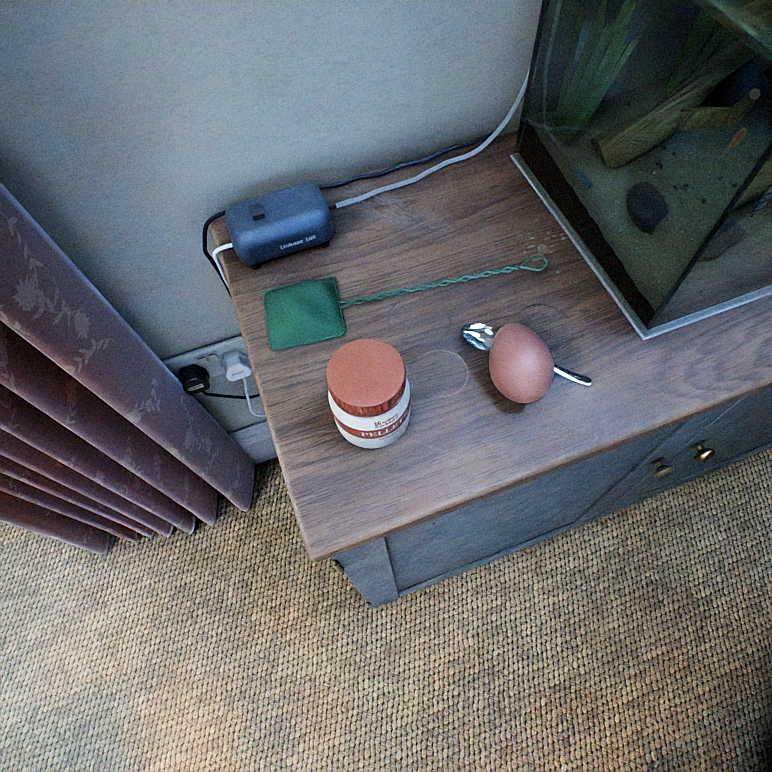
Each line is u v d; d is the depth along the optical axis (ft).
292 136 2.055
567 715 3.417
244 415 3.737
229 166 2.070
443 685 3.537
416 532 2.043
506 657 3.593
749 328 1.796
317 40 1.783
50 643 3.785
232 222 1.918
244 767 3.382
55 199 1.930
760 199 1.284
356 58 1.881
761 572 3.742
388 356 1.480
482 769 3.309
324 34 1.774
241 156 2.051
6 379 1.938
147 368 2.550
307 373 1.810
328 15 1.727
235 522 4.123
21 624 3.854
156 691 3.610
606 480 2.578
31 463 2.547
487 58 2.057
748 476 4.062
